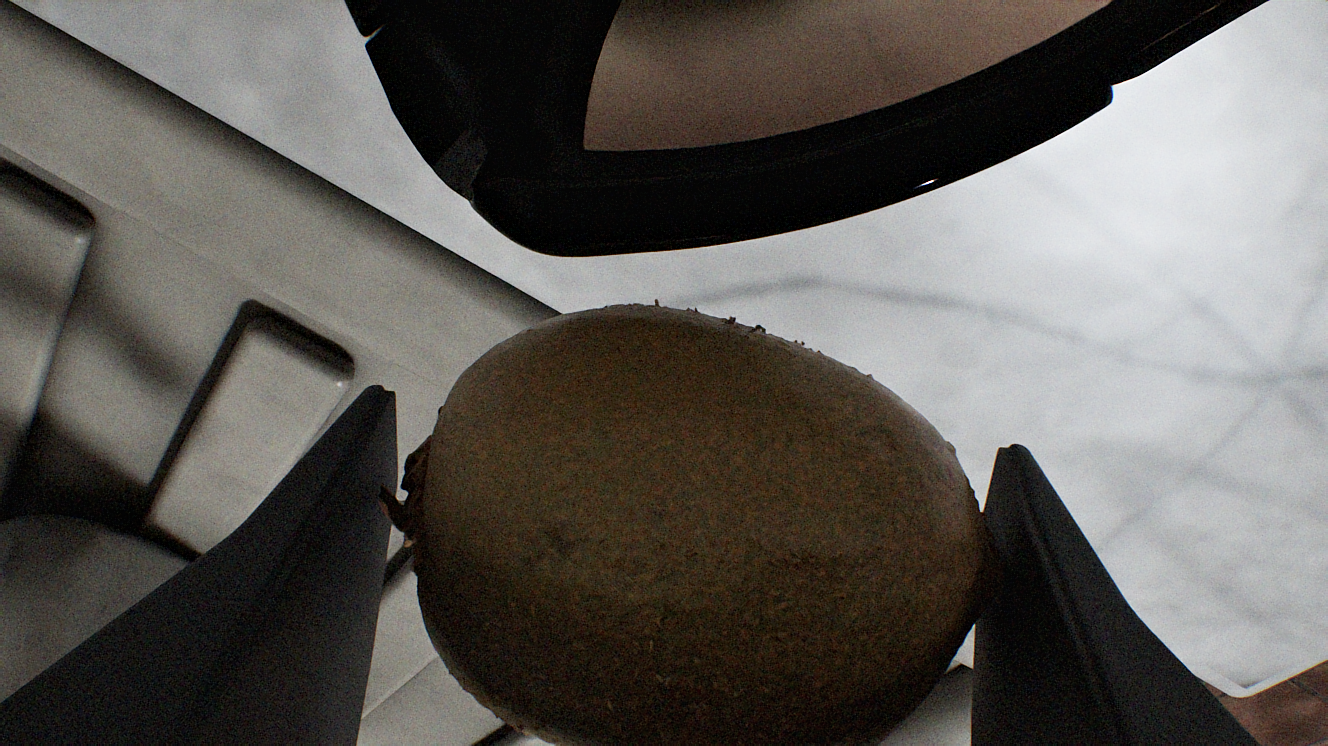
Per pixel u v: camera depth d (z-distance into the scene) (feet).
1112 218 0.540
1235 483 0.647
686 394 0.353
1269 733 6.219
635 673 0.350
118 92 0.596
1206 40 0.467
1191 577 0.712
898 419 0.371
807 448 0.351
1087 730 0.315
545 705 0.369
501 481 0.350
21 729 0.272
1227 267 0.545
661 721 0.364
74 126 0.614
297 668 0.349
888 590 0.349
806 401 0.359
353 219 0.635
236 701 0.304
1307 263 0.534
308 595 0.353
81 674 0.291
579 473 0.343
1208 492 0.656
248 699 0.312
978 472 0.679
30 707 0.279
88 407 0.866
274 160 0.621
